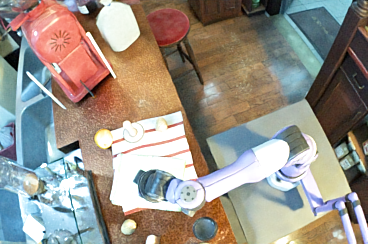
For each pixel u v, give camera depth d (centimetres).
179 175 76.8
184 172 78.4
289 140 40.8
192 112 202.0
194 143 82.7
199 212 73.7
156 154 82.7
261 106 196.3
